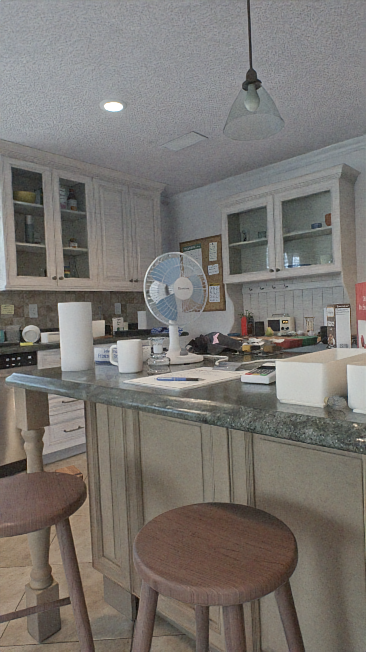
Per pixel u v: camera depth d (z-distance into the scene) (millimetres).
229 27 1989
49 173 3439
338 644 965
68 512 991
